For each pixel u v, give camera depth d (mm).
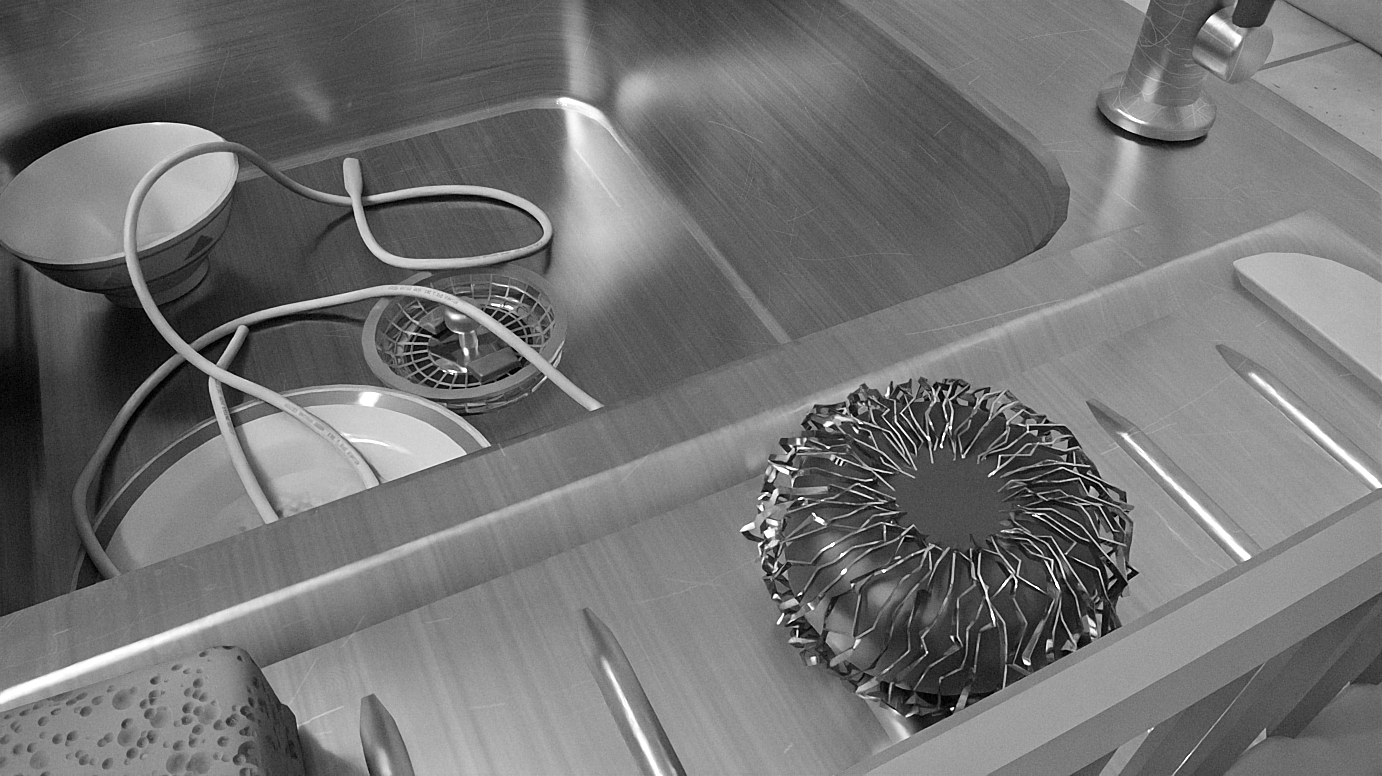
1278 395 252
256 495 424
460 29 613
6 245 470
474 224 574
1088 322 269
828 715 196
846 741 193
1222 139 325
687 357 501
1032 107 337
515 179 603
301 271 545
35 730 157
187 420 471
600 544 224
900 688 199
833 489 188
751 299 529
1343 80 358
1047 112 335
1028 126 329
